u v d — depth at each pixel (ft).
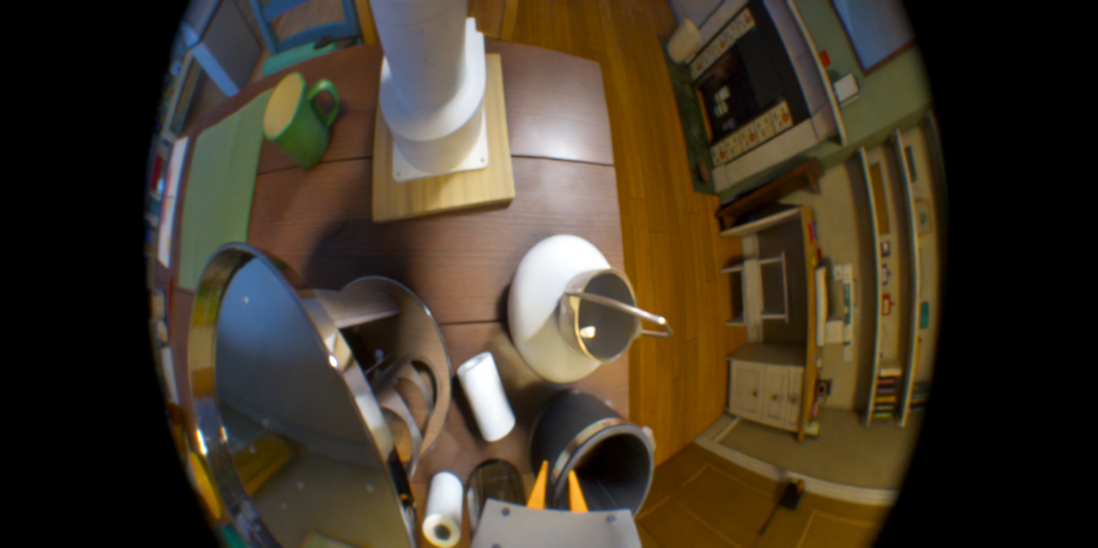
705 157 5.299
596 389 1.051
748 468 2.572
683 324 4.337
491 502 0.408
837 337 2.050
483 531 0.328
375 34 1.233
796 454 2.031
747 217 5.242
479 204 0.980
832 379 2.309
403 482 0.218
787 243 4.018
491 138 1.006
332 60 0.835
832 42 1.535
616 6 5.182
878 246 1.261
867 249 1.714
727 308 4.902
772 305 4.407
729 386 4.575
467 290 0.945
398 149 0.859
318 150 0.737
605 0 5.087
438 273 0.918
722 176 4.955
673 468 3.529
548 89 1.192
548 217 1.093
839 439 1.364
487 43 1.124
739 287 5.196
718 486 2.629
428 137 0.685
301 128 0.582
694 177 5.003
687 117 5.286
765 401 3.342
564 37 4.406
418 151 0.735
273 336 0.189
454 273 0.938
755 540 1.280
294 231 0.706
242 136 0.559
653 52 5.305
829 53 1.693
